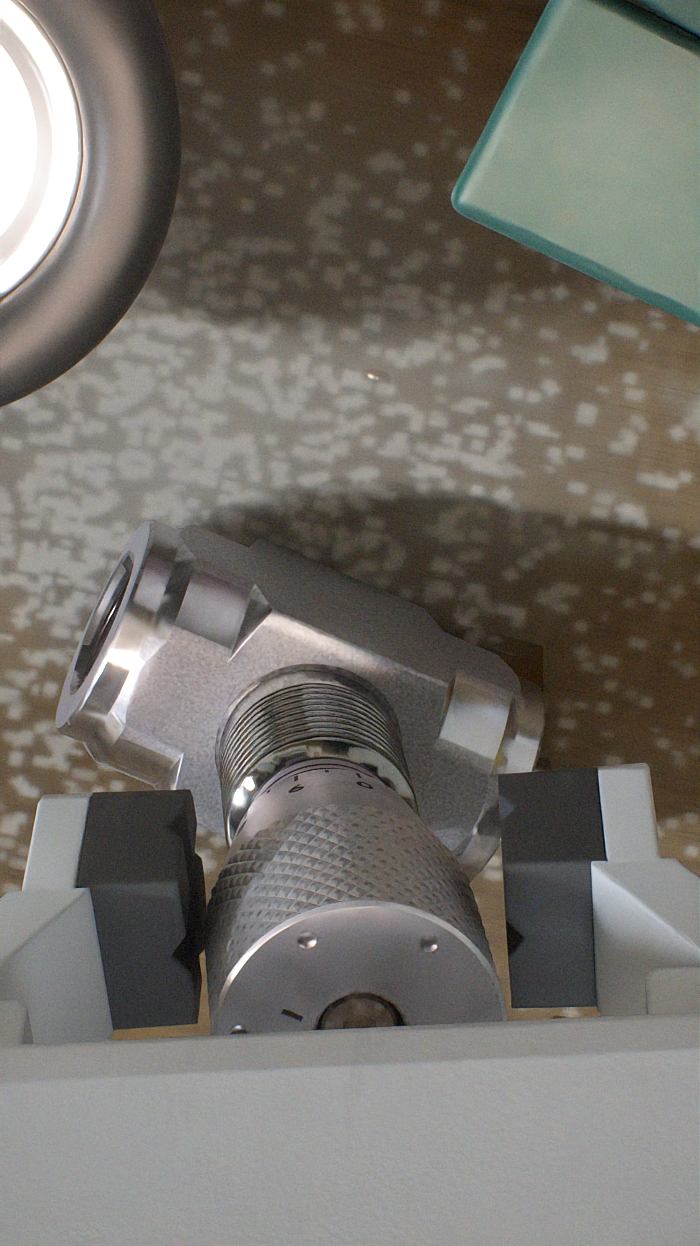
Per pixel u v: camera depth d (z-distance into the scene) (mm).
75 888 253
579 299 333
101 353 330
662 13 202
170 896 254
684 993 233
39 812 264
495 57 323
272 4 319
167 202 281
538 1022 221
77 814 263
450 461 338
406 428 336
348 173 326
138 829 260
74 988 255
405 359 333
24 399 331
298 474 337
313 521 339
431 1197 204
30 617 340
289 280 329
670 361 336
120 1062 219
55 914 250
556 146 203
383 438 336
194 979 262
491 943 360
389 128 324
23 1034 235
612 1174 205
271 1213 204
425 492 339
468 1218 202
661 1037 217
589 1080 213
